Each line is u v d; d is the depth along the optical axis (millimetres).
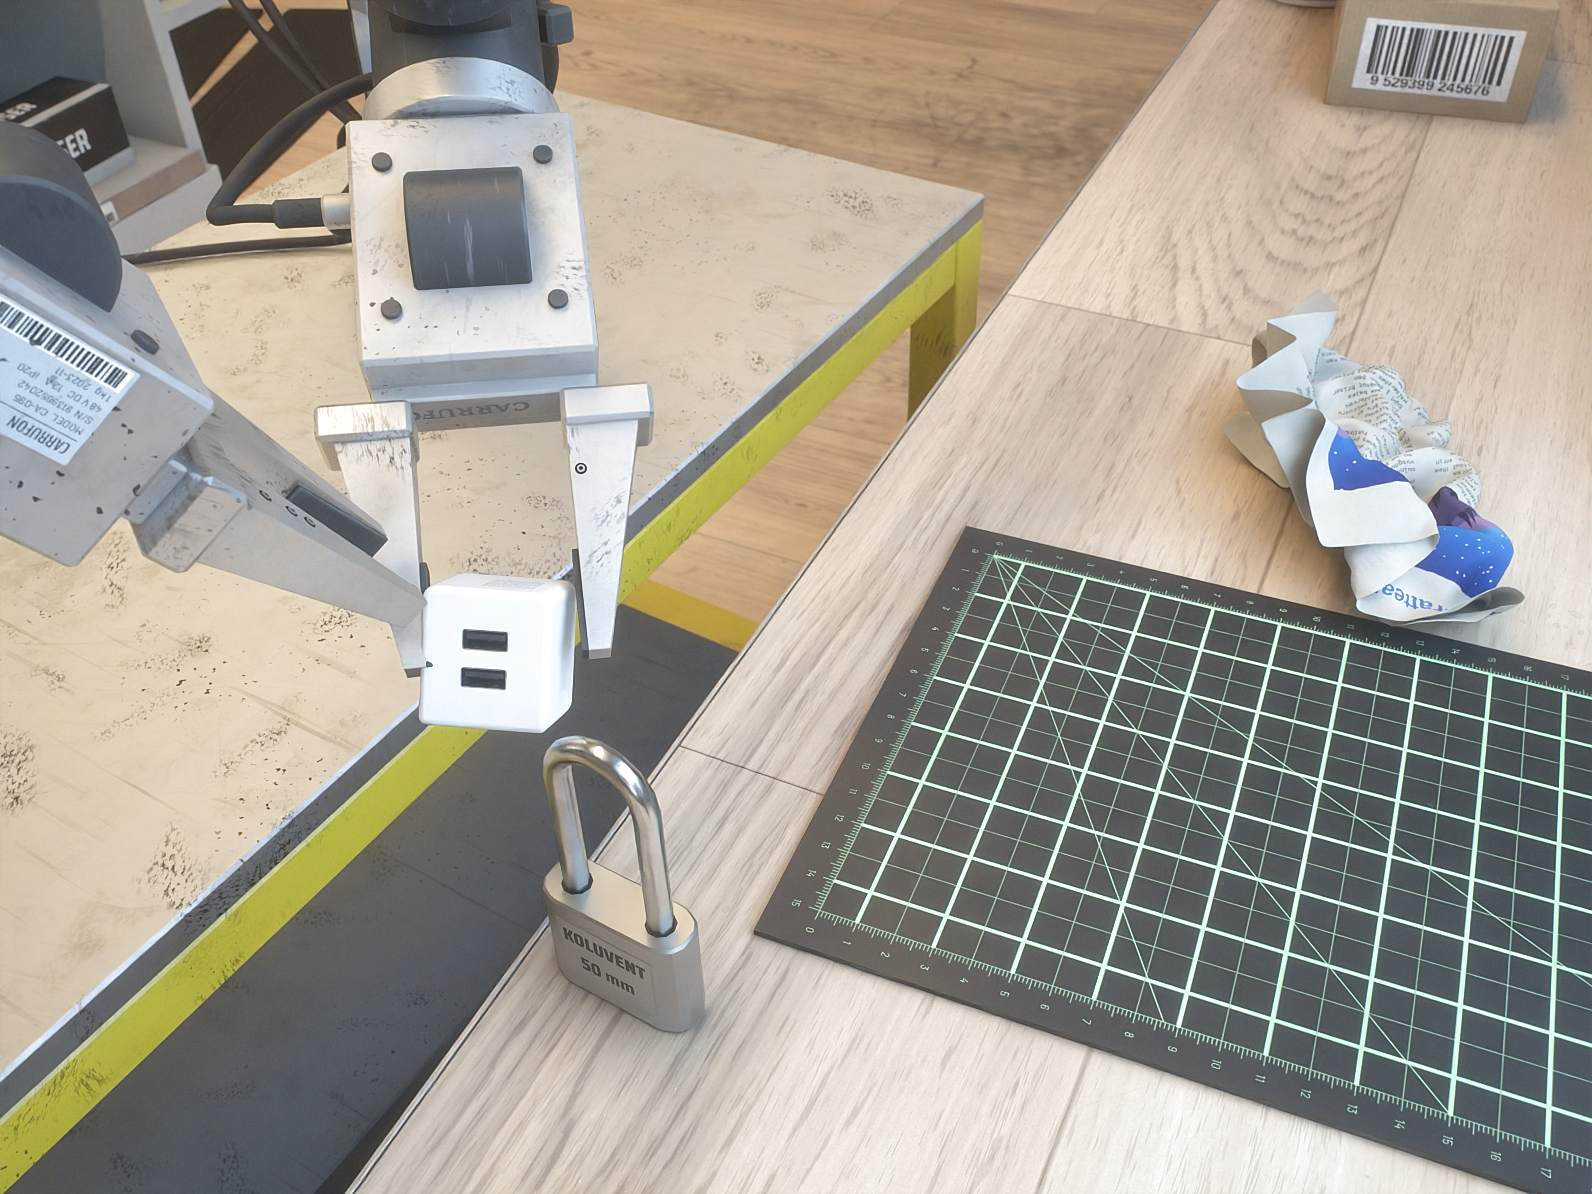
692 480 703
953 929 469
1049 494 643
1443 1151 410
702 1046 442
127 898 507
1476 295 764
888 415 1833
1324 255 798
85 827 531
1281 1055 433
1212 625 573
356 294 441
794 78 2638
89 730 568
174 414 316
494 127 465
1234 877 482
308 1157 765
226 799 540
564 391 451
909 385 970
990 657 562
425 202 433
